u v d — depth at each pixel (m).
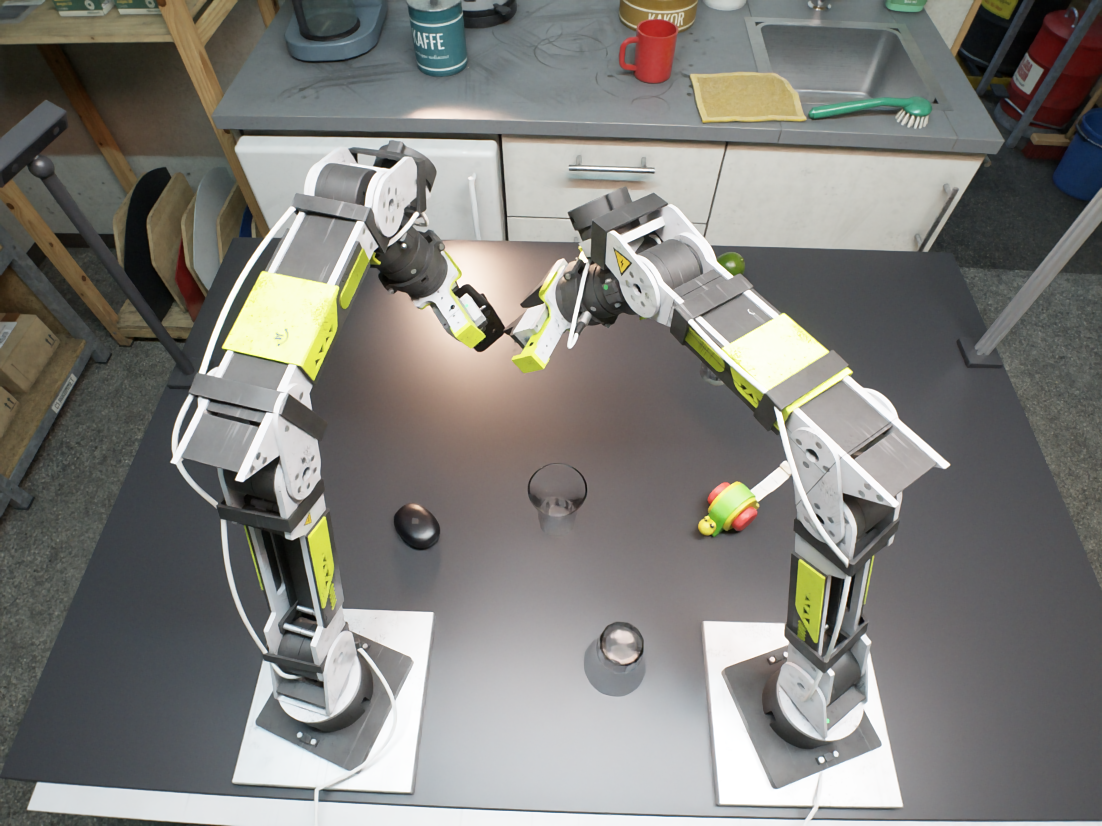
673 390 1.072
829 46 1.442
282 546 0.629
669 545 0.920
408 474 0.986
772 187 1.311
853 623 0.634
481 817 0.737
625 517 0.944
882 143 1.193
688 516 0.945
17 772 0.757
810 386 0.482
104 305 1.949
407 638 0.832
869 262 1.241
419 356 1.114
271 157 1.267
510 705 0.802
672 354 1.114
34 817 1.344
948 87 1.271
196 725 0.789
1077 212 2.445
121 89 1.826
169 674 0.822
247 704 0.803
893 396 1.063
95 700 0.804
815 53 1.457
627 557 0.910
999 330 1.044
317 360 0.511
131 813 0.737
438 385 1.080
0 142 0.700
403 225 0.618
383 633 0.836
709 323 0.527
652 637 0.848
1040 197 2.494
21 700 1.478
